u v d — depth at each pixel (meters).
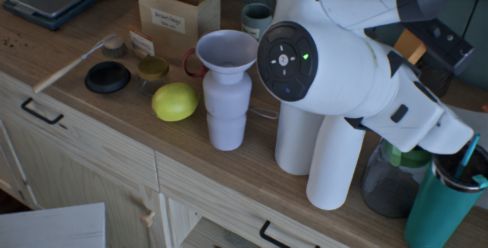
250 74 1.099
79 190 1.421
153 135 0.956
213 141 0.926
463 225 0.840
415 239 0.775
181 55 1.137
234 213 1.030
